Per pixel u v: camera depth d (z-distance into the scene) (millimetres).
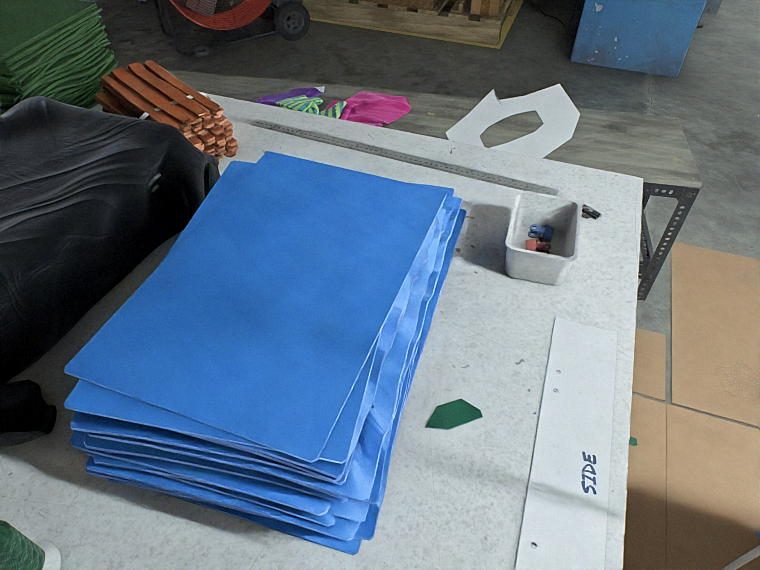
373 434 536
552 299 828
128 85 1057
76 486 625
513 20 3512
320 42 3259
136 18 3476
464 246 907
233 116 1182
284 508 529
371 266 638
